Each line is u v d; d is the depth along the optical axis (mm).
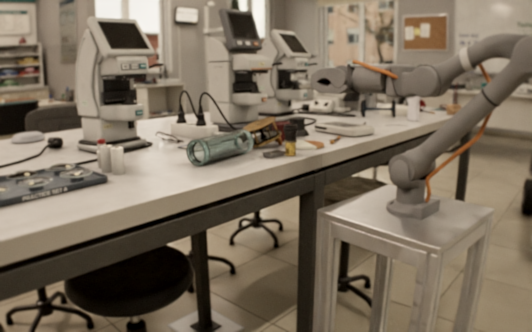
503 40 693
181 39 6571
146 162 976
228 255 2197
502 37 694
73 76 4345
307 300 1131
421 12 6391
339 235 899
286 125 1007
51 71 4810
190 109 6923
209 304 1530
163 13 6341
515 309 1554
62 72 4557
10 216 607
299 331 1173
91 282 909
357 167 1204
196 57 6850
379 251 821
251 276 1966
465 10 5877
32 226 568
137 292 875
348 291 1804
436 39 6297
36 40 4870
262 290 1835
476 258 914
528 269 1879
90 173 793
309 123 1566
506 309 1563
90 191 743
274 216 2773
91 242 637
